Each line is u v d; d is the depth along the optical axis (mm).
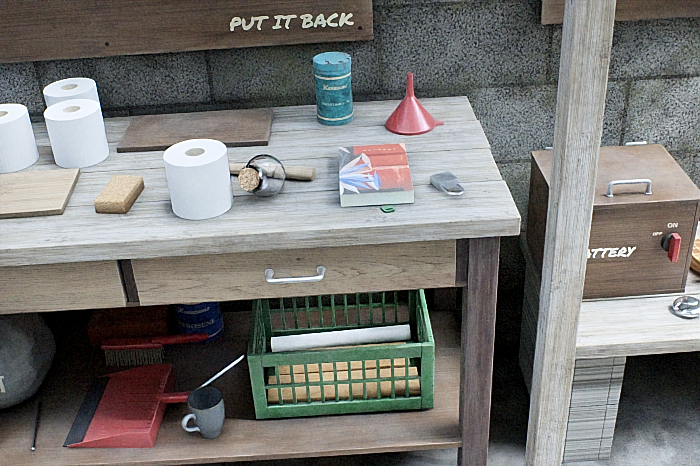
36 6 1882
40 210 1628
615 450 2128
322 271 1600
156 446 1919
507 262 2320
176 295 1633
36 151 1853
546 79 2045
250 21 1922
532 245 2147
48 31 1913
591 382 1964
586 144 1301
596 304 1967
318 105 1929
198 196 1565
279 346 2147
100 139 1818
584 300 1985
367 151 1750
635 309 1943
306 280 1582
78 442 1930
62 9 1888
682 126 2125
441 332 2230
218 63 1991
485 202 1598
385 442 1897
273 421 1972
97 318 2247
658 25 1984
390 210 1582
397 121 1882
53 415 2022
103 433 1956
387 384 1988
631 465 2082
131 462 1881
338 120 1927
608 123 2113
